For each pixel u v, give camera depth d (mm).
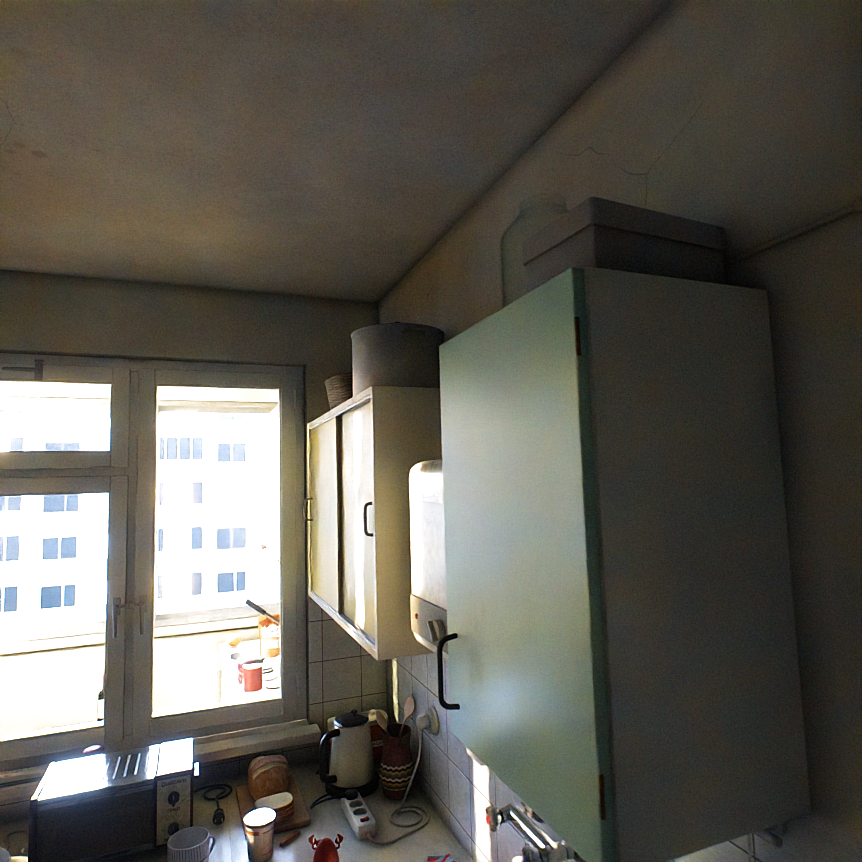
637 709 626
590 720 616
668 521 666
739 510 707
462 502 916
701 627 669
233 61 1026
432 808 1811
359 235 1756
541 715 703
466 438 905
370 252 1887
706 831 643
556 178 1219
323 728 2177
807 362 714
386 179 1437
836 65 684
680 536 670
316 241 1790
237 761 2060
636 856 608
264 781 1854
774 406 747
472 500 883
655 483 664
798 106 727
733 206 815
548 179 1247
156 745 1838
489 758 825
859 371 658
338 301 2359
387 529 1395
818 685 698
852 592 663
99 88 1085
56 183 1412
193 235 1723
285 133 1239
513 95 1137
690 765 644
